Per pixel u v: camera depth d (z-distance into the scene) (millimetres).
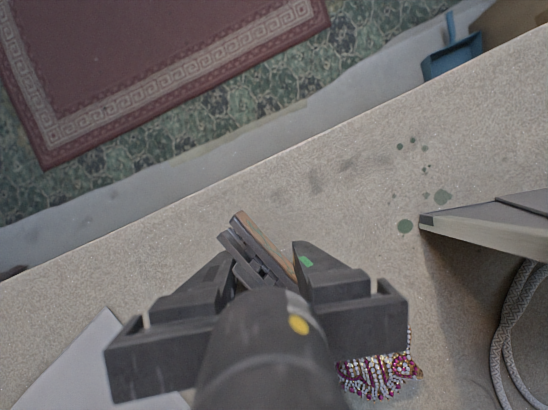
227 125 985
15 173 1011
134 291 214
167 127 990
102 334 212
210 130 988
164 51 966
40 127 993
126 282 213
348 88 975
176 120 987
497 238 131
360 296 115
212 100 980
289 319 79
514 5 785
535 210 143
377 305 104
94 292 214
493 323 210
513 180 203
